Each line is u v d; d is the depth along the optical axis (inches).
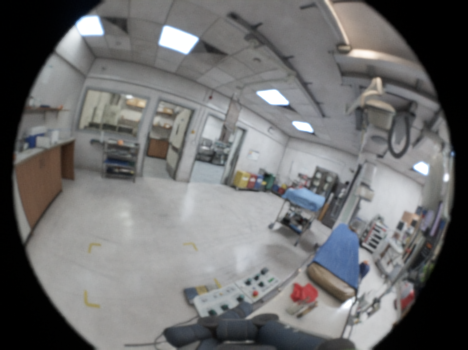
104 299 15.51
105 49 34.63
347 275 20.91
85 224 36.75
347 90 46.66
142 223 63.48
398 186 78.58
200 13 25.27
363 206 116.12
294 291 19.88
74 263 17.02
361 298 12.42
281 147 234.97
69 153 47.22
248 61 62.81
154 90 95.18
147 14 18.61
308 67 47.64
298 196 93.94
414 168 45.13
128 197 79.23
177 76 101.08
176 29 35.90
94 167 83.29
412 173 52.69
